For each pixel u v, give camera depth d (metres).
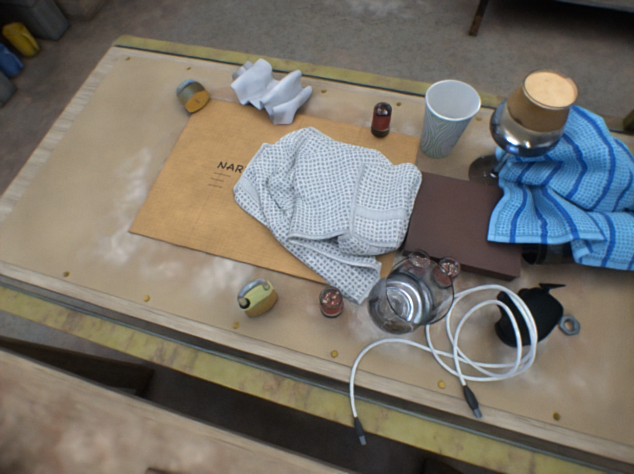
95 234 0.597
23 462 0.496
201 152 0.651
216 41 2.008
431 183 0.570
